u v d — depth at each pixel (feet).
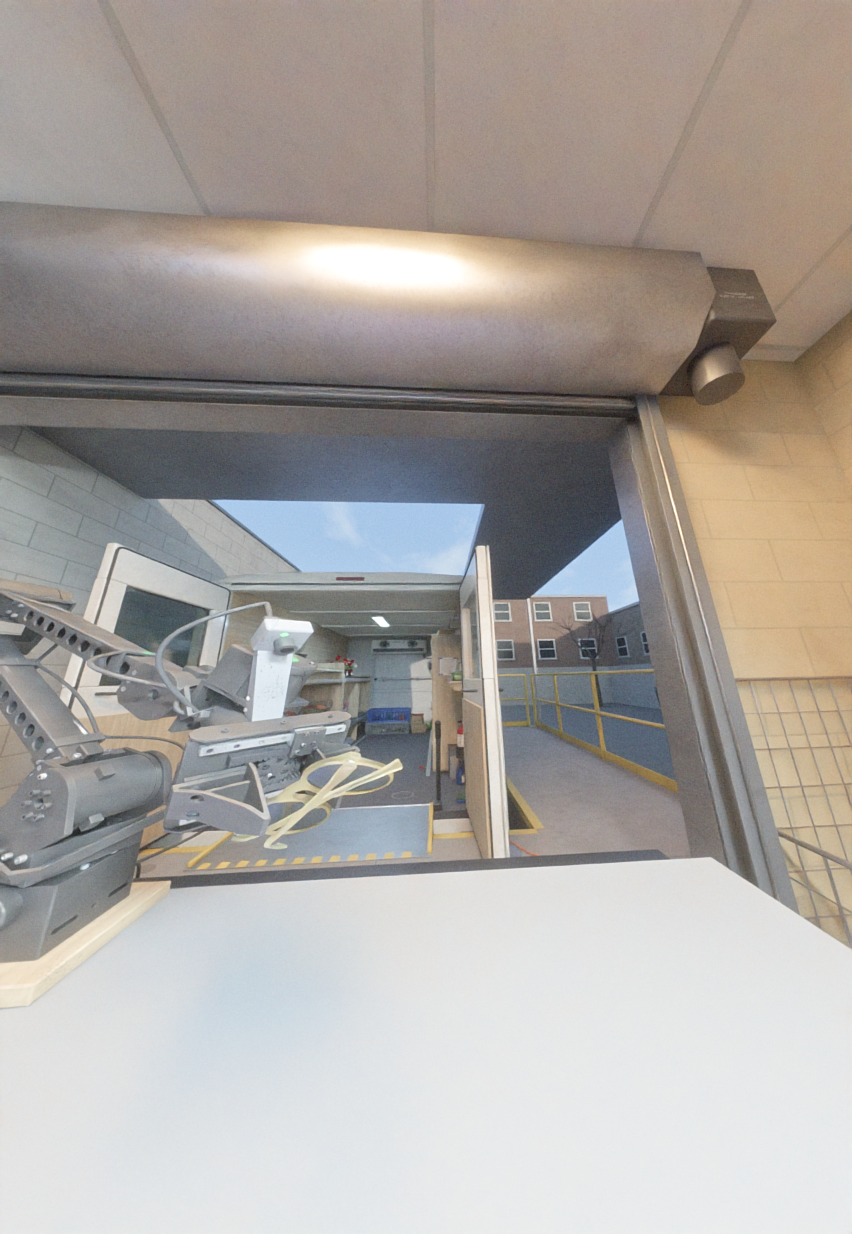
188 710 0.933
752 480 3.897
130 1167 0.529
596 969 0.868
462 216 3.066
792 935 0.966
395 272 2.830
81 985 0.852
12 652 1.463
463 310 3.006
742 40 2.239
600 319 3.101
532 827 5.818
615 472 4.233
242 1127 0.574
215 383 3.599
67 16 2.113
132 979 0.866
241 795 0.709
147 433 5.986
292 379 3.539
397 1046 0.696
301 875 1.326
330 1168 0.524
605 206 3.020
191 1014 0.772
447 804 6.860
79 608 6.603
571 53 2.273
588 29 2.190
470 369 3.466
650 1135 0.554
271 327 3.015
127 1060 0.680
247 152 2.670
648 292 3.003
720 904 1.101
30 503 5.826
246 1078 0.645
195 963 0.911
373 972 0.872
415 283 2.879
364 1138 0.557
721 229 3.193
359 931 1.015
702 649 2.933
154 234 2.769
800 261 3.455
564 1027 0.727
